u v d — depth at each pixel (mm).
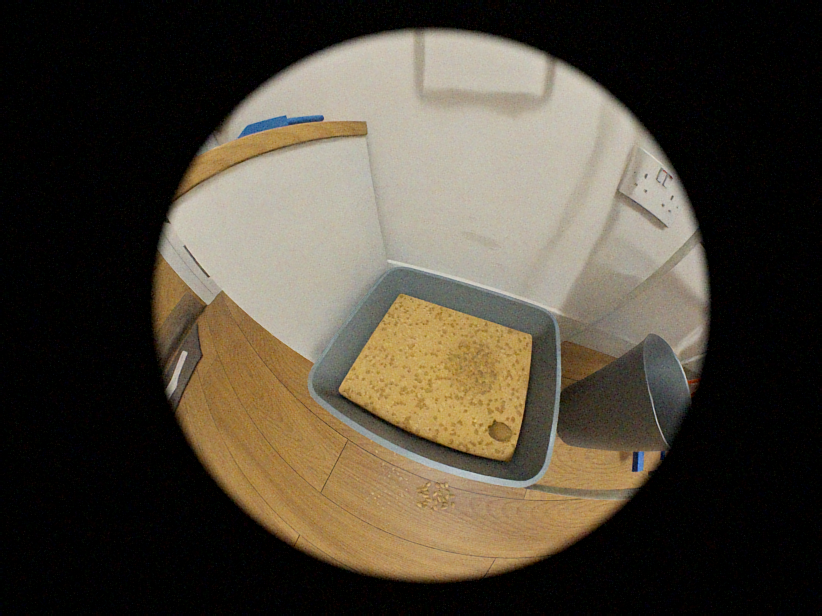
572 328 366
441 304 455
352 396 293
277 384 315
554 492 119
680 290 124
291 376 336
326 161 168
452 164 226
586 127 91
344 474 211
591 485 145
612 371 174
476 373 318
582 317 341
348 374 324
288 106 144
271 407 273
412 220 347
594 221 186
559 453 224
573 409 228
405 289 466
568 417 233
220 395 242
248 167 79
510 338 384
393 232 393
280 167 114
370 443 263
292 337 223
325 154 159
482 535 127
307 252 212
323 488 180
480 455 227
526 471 161
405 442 210
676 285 128
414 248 409
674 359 99
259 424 235
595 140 97
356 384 312
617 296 248
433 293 438
